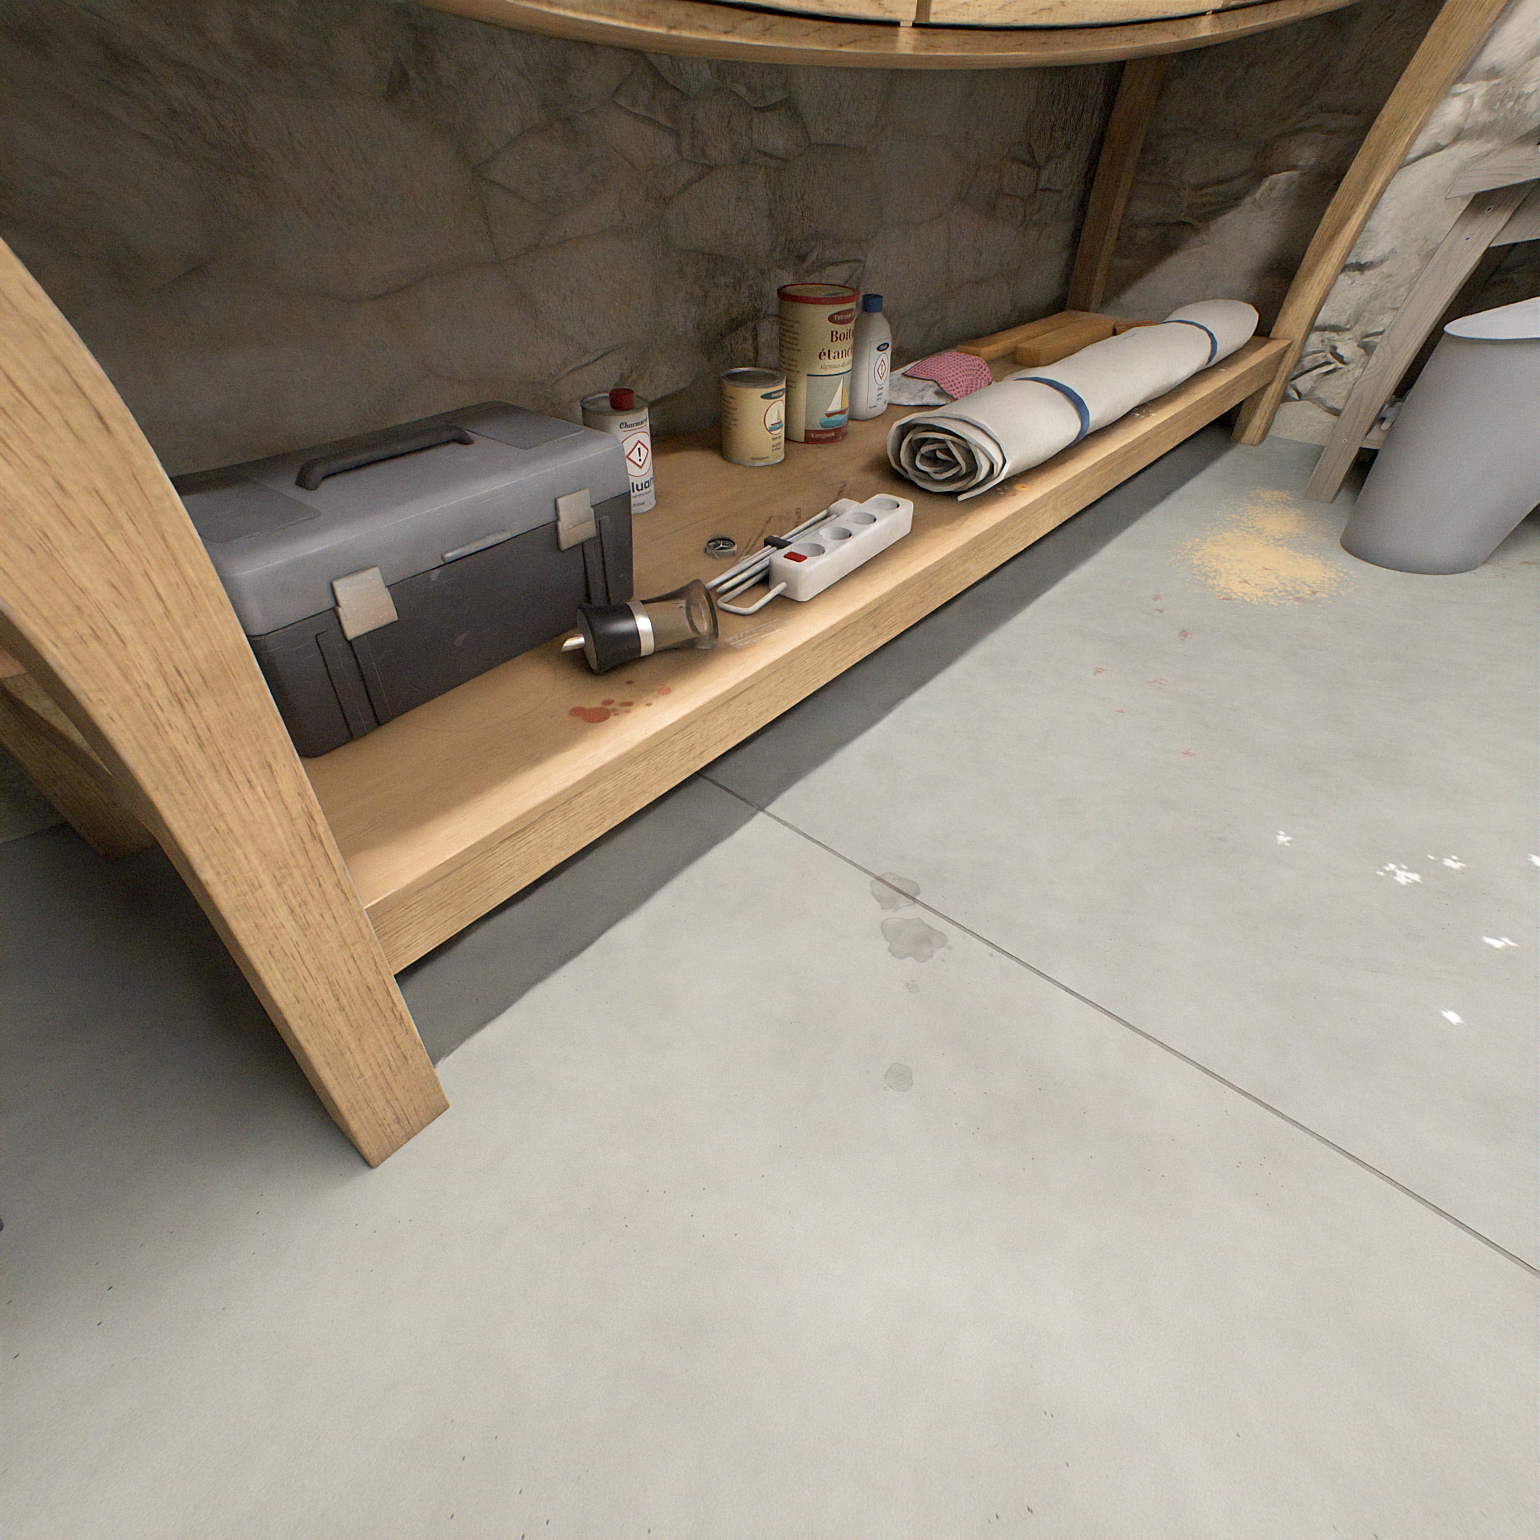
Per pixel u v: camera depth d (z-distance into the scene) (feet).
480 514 2.413
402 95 3.143
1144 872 3.183
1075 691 4.150
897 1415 1.868
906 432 3.983
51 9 2.656
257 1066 2.468
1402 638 4.646
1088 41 2.795
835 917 2.961
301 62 2.947
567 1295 2.022
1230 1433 1.907
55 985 2.696
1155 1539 1.794
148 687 1.339
